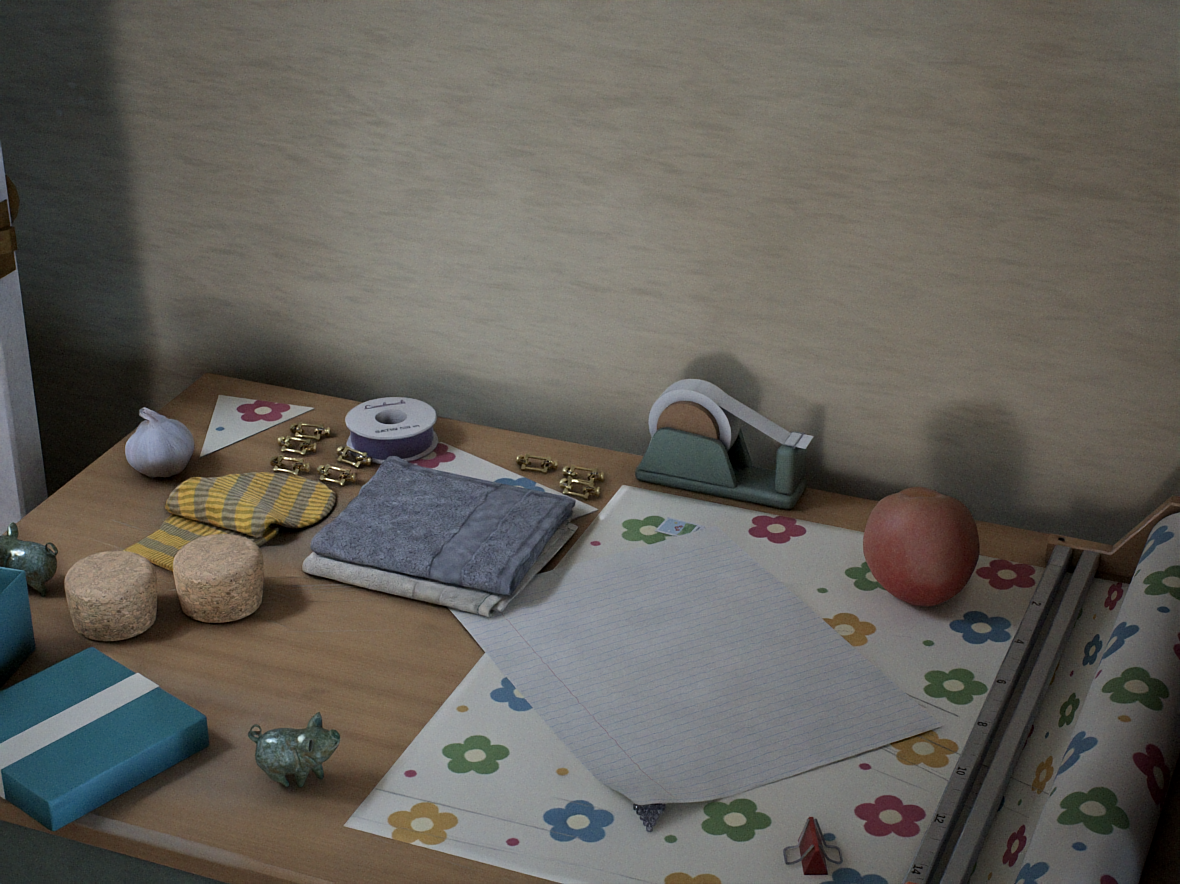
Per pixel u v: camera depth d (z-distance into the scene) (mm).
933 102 1553
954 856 1274
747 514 1646
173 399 1810
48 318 1946
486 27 1659
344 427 1767
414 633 1508
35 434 1747
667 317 1709
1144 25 1474
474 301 1770
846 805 1342
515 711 1428
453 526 1582
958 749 1391
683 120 1631
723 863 1294
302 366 1863
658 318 1713
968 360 1629
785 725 1411
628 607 1532
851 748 1390
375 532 1573
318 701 1438
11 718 1385
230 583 1502
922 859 1271
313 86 1739
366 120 1734
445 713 1426
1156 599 1422
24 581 1465
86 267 1905
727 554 1595
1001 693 1415
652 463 1675
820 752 1386
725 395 1656
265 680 1459
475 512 1600
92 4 1784
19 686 1415
